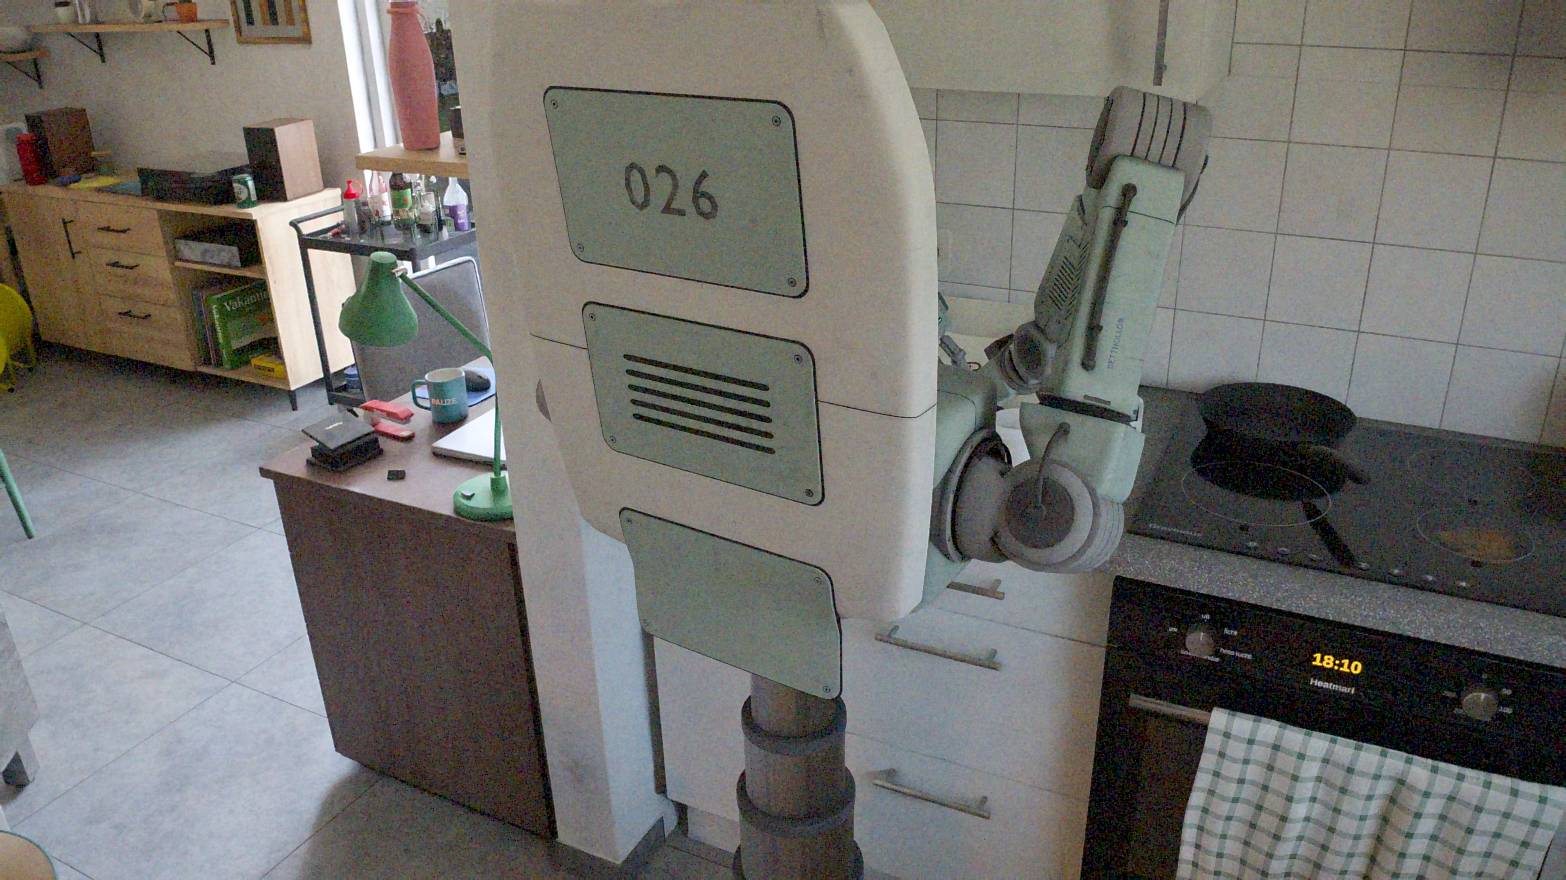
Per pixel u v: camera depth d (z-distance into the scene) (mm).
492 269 1806
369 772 2584
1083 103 1987
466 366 2799
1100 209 1085
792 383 1001
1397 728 1499
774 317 982
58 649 3047
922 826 1996
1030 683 1785
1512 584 1466
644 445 1142
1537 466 1772
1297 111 1839
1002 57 1698
